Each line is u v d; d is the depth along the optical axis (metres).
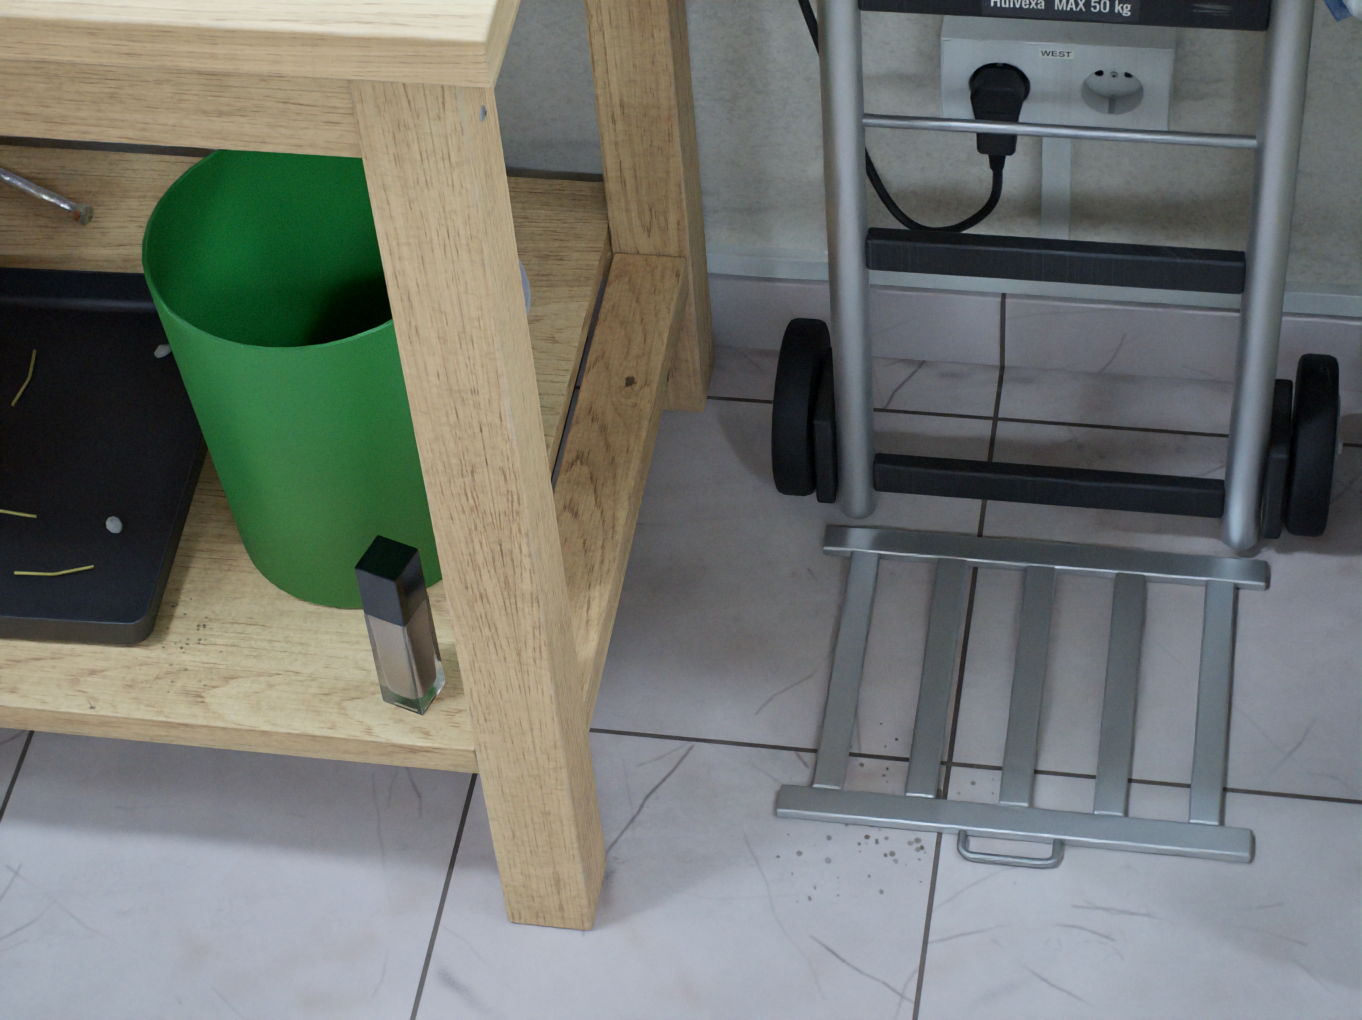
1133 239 2.200
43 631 1.952
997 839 2.025
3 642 1.968
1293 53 1.825
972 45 2.036
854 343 2.069
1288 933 1.961
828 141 1.943
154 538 2.012
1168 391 2.271
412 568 1.824
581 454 2.059
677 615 2.170
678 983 1.973
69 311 2.156
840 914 1.997
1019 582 2.165
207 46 1.456
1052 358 2.285
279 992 1.993
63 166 2.260
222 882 2.053
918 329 2.287
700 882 2.022
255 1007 1.987
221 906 2.040
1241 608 2.134
